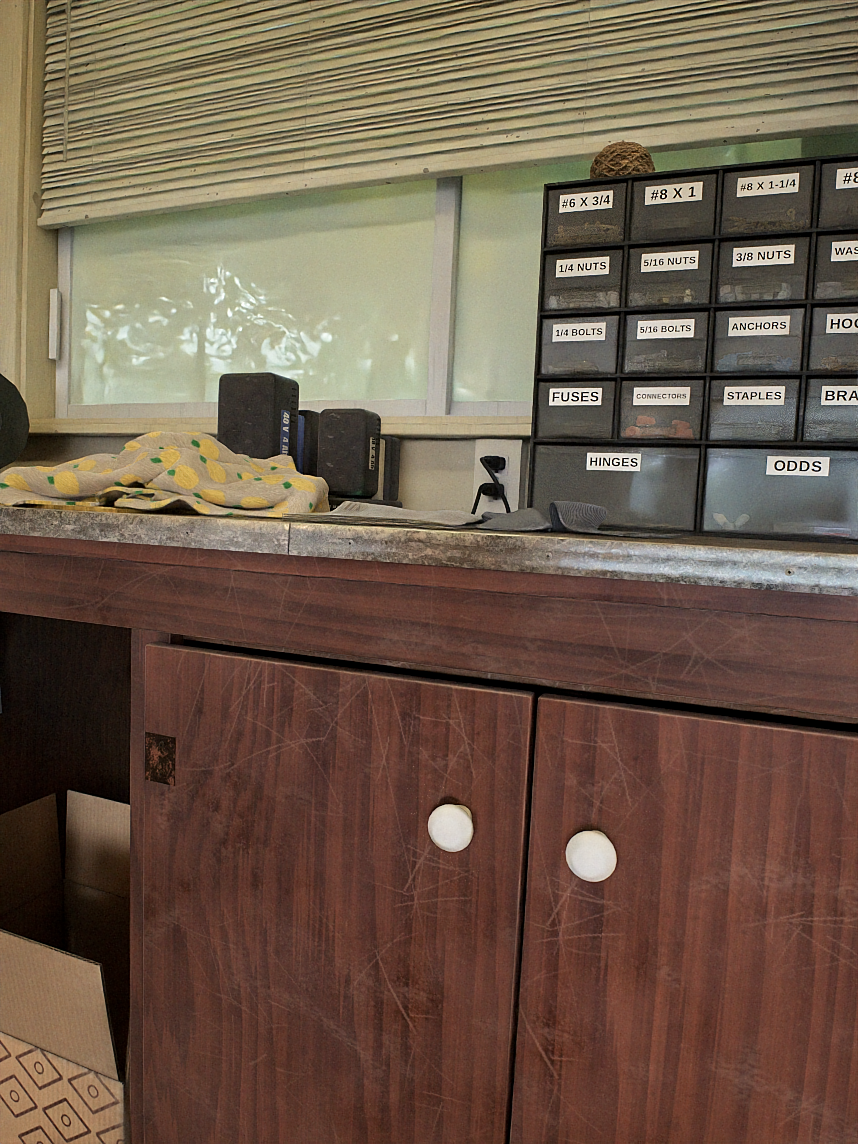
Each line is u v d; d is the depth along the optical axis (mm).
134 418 1406
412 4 1189
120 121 1415
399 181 1221
